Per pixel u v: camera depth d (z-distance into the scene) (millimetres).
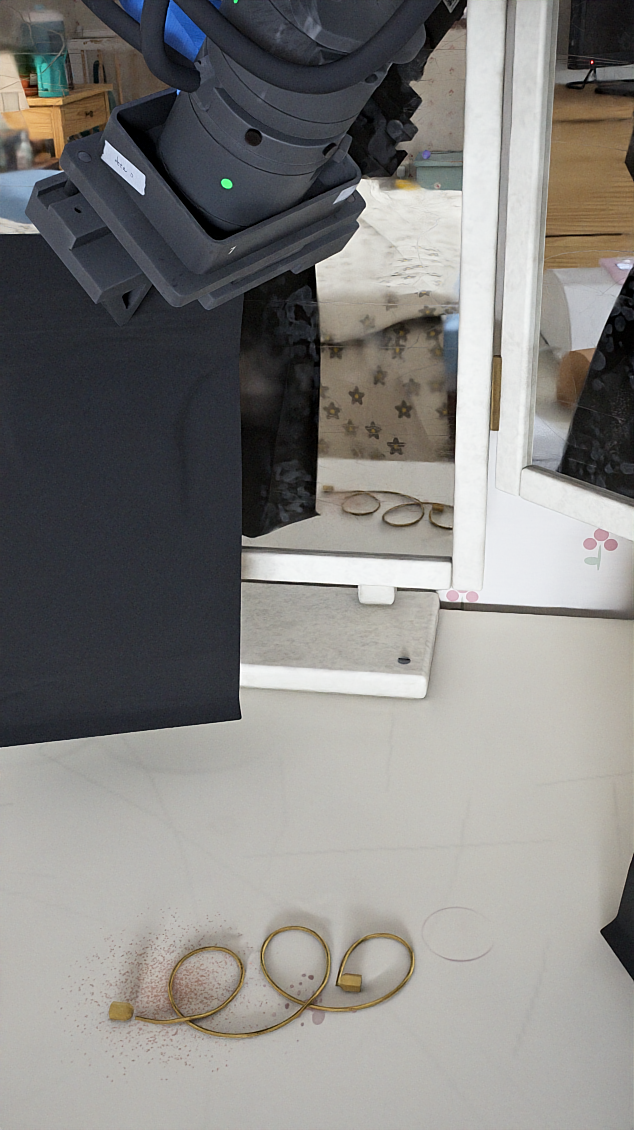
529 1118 439
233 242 410
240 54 331
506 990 494
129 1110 447
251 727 669
